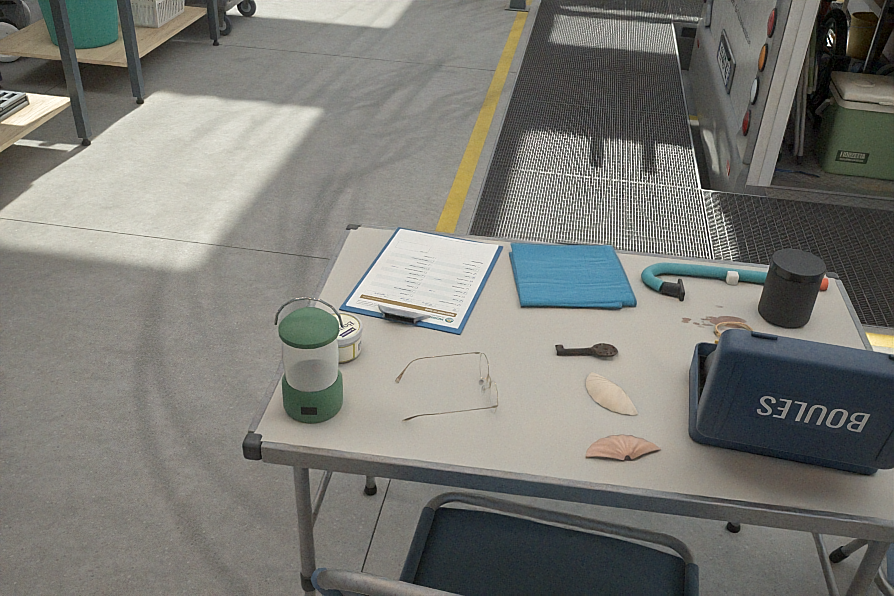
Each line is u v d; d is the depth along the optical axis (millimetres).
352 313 1538
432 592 925
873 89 3619
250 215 3270
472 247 1737
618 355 1465
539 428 1305
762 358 1092
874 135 3652
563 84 4620
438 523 1501
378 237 1768
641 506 1211
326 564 1935
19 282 2830
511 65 4836
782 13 3275
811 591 1926
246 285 2868
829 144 3739
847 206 3533
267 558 1943
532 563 1414
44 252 2991
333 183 3522
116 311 2715
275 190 3450
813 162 3879
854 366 1074
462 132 4015
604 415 1335
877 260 3175
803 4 3249
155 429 2277
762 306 1569
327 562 1940
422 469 1229
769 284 1540
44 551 1935
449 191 3503
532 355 1456
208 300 2786
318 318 1239
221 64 4662
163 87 4344
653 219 3391
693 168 3812
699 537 2043
